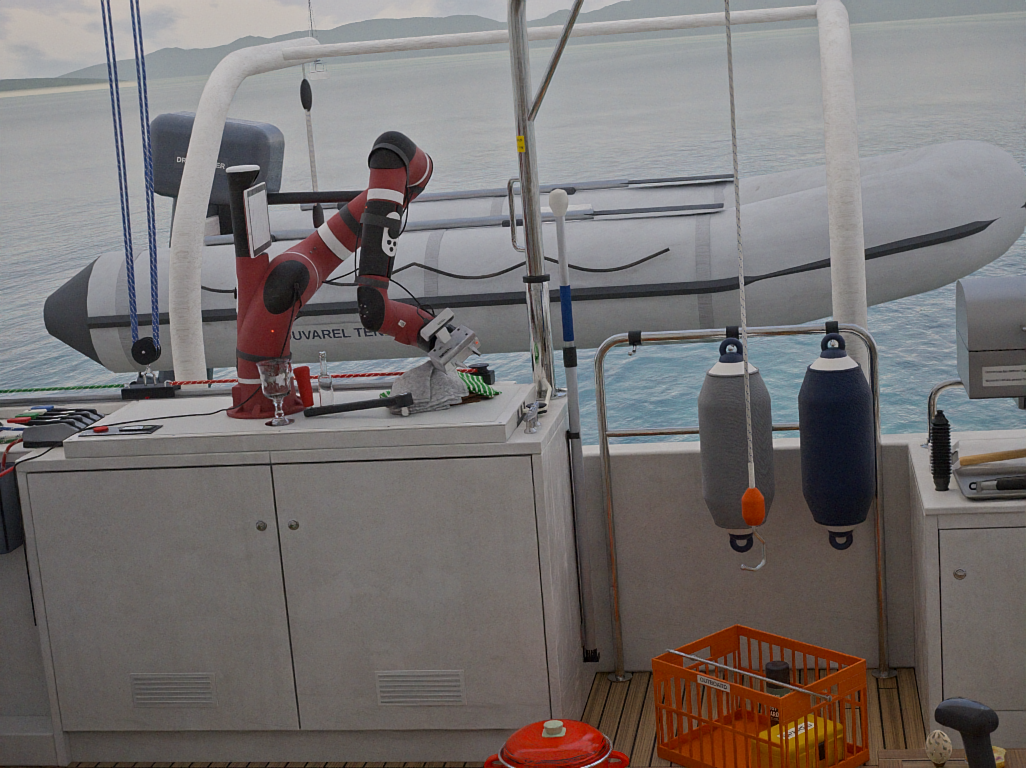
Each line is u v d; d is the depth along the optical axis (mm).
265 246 4182
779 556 4436
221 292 5371
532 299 4270
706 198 6270
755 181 6241
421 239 5365
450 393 4063
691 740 3926
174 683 4129
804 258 5146
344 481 3952
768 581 4455
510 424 3924
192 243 4745
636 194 6351
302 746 4148
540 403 4123
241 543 4029
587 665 4437
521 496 3888
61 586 4132
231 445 3985
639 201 6319
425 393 4054
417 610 3990
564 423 4217
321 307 5321
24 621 4305
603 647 4570
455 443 3893
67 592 4133
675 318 5181
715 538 4454
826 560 4417
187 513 4036
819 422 4116
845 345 4147
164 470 4022
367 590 4000
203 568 4059
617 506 4480
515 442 3865
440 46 5511
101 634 4142
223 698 4123
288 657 4071
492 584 3945
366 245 4067
